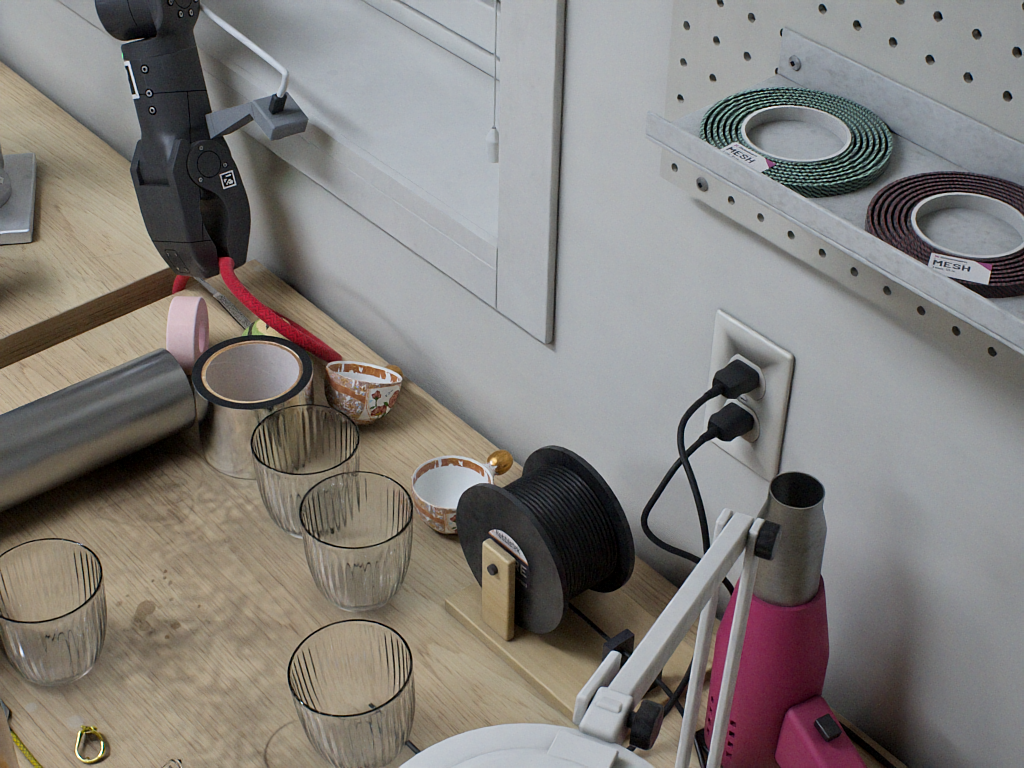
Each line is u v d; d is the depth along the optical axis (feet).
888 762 4.005
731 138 3.146
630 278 4.133
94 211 5.771
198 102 5.038
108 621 4.336
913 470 3.646
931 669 3.864
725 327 3.911
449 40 5.266
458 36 5.234
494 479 4.767
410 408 4.999
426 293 4.896
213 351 4.786
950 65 3.038
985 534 3.558
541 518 4.063
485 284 4.586
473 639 4.306
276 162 5.266
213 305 5.373
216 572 4.474
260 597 4.408
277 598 4.406
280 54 5.264
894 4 3.079
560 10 3.900
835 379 3.719
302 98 5.059
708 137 3.127
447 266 4.696
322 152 4.968
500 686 4.189
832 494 3.882
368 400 4.806
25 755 3.990
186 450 4.843
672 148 3.139
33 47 6.350
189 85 5.010
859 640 4.021
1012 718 3.723
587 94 3.975
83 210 5.775
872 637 3.980
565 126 4.087
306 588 4.434
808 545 3.561
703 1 3.448
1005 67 2.949
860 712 4.130
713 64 3.499
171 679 4.191
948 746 3.928
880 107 3.194
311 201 5.196
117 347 5.201
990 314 2.713
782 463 3.974
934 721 3.930
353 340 5.245
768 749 3.875
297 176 5.200
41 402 4.555
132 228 5.696
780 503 3.522
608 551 4.145
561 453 4.190
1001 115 2.997
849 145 3.115
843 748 3.753
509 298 4.524
